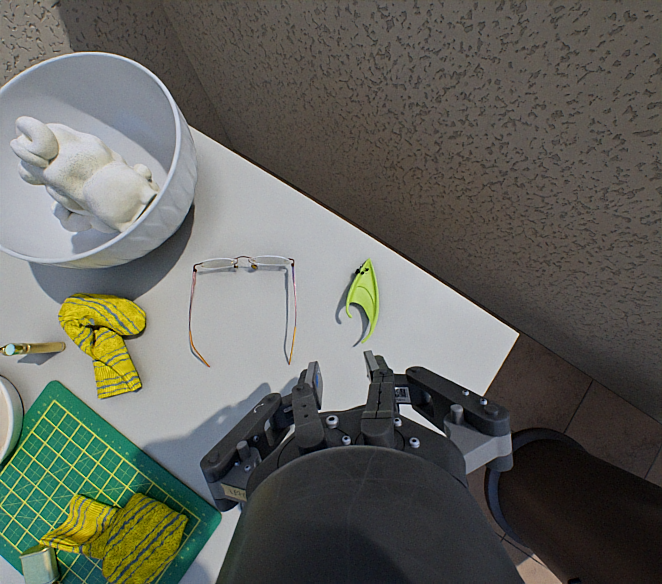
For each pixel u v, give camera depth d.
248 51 0.603
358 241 0.329
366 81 0.497
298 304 0.321
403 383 0.139
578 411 0.998
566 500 0.699
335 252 0.328
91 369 0.317
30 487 0.298
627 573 0.521
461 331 0.313
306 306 0.321
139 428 0.307
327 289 0.323
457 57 0.373
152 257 0.333
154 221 0.234
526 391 1.013
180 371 0.314
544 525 0.722
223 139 1.082
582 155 0.385
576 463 0.774
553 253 0.590
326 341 0.315
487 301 1.004
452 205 0.662
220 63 0.700
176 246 0.334
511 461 0.093
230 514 0.293
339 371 0.310
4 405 0.300
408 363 0.310
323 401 0.306
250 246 0.332
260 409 0.137
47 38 0.500
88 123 0.301
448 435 0.103
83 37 0.543
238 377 0.312
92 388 0.314
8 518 0.294
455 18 0.335
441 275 1.054
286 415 0.145
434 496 0.051
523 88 0.358
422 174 0.630
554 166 0.425
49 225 0.289
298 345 0.315
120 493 0.295
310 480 0.055
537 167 0.444
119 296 0.328
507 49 0.331
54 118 0.283
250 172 0.344
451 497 0.053
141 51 0.649
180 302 0.325
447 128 0.484
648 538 0.528
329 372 0.310
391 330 0.315
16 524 0.293
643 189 0.372
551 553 0.693
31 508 0.295
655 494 0.604
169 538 0.263
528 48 0.318
